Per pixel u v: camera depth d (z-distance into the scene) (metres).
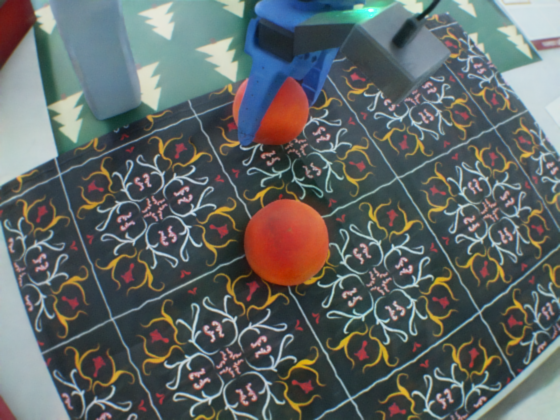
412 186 0.363
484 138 0.388
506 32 0.449
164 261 0.322
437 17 0.439
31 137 0.348
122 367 0.293
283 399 0.296
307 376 0.303
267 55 0.288
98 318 0.303
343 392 0.301
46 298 0.303
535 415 0.277
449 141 0.382
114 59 0.301
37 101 0.360
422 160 0.372
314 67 0.335
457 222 0.355
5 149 0.341
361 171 0.363
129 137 0.354
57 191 0.332
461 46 0.427
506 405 0.341
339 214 0.348
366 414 0.297
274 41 0.283
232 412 0.290
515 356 0.320
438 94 0.400
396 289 0.331
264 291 0.321
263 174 0.353
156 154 0.351
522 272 0.346
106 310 0.305
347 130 0.375
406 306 0.327
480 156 0.381
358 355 0.312
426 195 0.361
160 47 0.390
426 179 0.366
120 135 0.354
